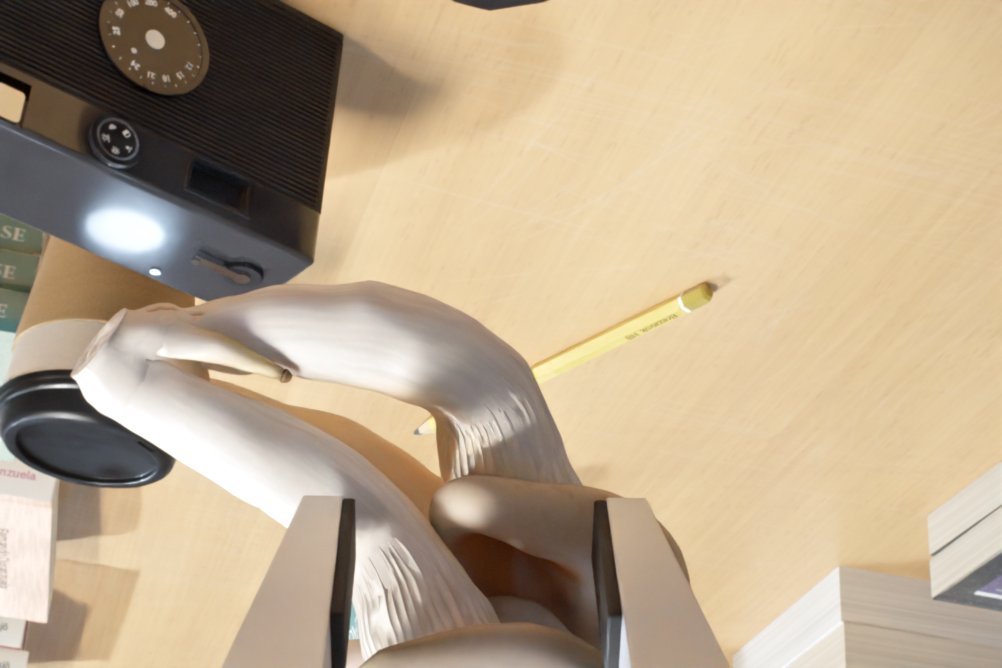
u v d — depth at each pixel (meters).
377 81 0.595
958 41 0.561
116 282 0.606
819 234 0.658
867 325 0.711
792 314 0.707
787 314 0.707
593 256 0.679
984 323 0.704
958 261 0.667
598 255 0.678
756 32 0.563
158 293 0.612
